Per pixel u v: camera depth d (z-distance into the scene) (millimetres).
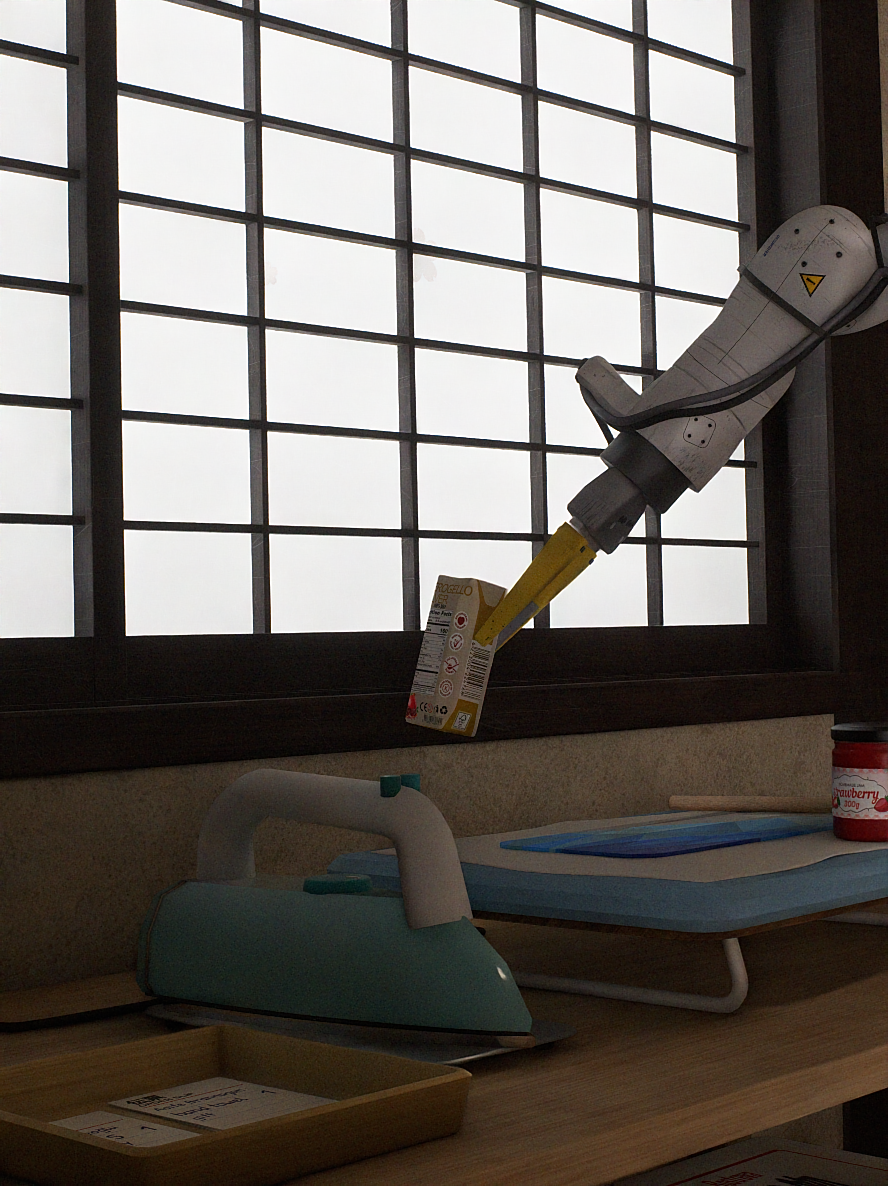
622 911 1182
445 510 1816
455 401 1831
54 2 1480
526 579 1331
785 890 1189
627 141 2027
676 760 1914
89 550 1464
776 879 1193
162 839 1467
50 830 1396
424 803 1138
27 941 1379
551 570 1326
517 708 1743
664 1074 1060
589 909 1199
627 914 1179
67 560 1475
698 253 2108
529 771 1761
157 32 1593
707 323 2115
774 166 2167
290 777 1208
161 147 1593
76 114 1477
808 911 1215
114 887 1434
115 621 1474
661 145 2067
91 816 1421
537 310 1893
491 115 1879
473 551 1842
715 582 2110
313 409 1703
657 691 1886
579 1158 928
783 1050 1113
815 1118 2067
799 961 1410
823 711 2089
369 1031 1118
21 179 1455
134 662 1529
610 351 1996
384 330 1768
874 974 1349
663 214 2055
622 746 1856
